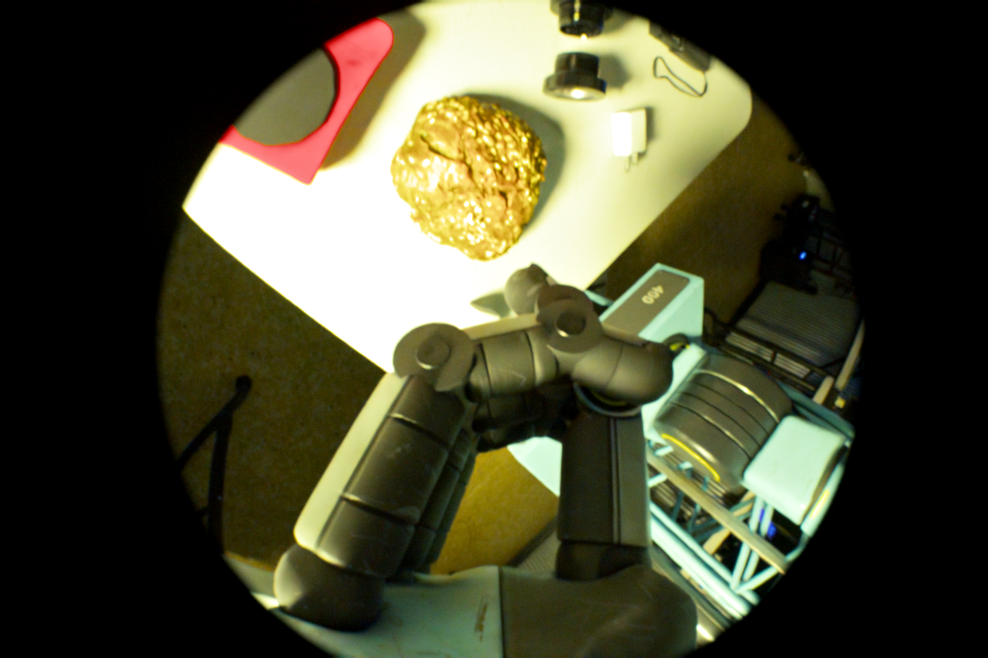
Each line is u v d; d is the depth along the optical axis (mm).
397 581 82
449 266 254
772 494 294
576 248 321
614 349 90
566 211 292
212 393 698
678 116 312
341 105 150
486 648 58
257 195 163
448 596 78
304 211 182
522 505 1884
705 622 323
